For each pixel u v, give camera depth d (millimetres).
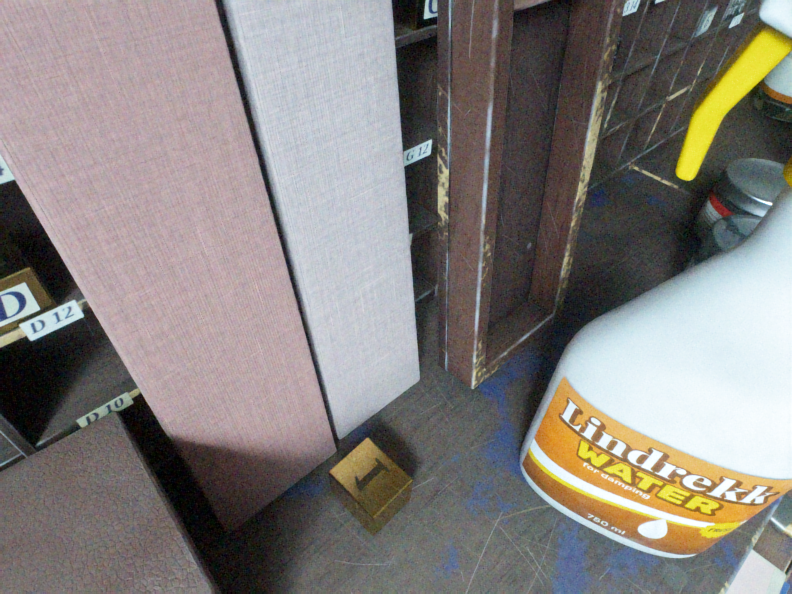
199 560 180
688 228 475
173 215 183
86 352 262
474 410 335
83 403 242
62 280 210
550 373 357
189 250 192
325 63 199
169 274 191
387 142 237
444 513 289
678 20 460
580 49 267
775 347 171
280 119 196
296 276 238
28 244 219
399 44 238
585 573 270
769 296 164
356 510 274
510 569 270
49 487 191
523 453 296
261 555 271
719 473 208
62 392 246
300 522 283
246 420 249
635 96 464
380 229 259
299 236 226
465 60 216
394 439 319
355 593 260
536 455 276
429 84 297
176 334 203
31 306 190
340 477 274
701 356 186
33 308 191
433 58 286
